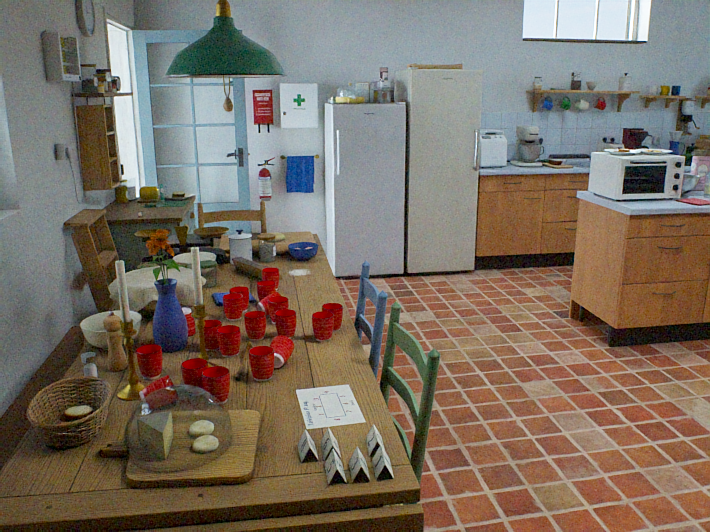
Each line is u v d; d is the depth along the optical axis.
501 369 3.549
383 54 5.418
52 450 1.400
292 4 5.197
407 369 3.560
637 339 3.849
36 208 2.709
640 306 3.730
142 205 3.903
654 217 3.584
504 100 5.690
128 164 5.181
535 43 5.590
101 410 1.437
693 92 5.946
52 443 1.395
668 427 2.909
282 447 1.418
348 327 2.140
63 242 3.067
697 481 2.494
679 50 5.810
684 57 5.837
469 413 3.066
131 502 1.222
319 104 5.452
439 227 5.216
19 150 2.538
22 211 2.541
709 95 5.865
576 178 5.358
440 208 5.173
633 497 2.405
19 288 2.479
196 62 1.771
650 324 3.776
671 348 3.809
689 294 3.761
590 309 4.041
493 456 2.700
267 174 5.432
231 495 1.247
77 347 2.750
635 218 3.567
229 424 1.479
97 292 3.180
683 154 5.876
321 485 1.279
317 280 2.671
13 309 2.413
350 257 5.170
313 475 1.313
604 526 2.247
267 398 1.646
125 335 1.606
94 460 1.363
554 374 3.479
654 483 2.491
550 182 5.332
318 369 1.818
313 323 2.005
